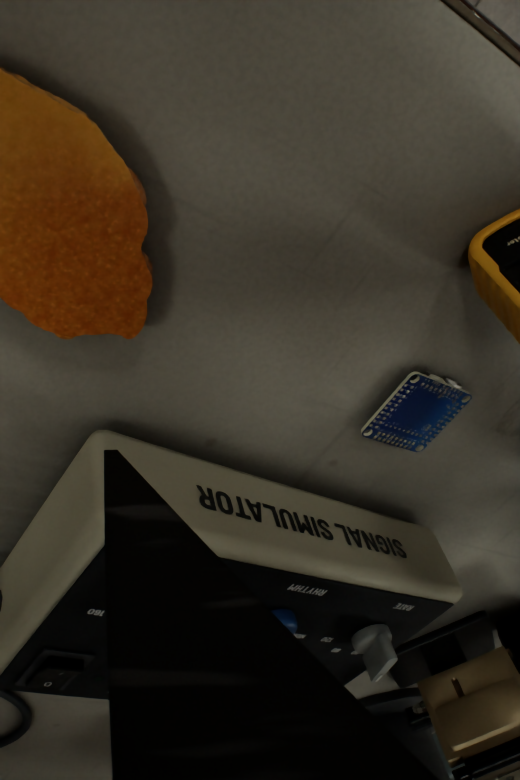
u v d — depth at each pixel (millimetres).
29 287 182
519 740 334
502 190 210
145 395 235
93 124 157
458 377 268
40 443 238
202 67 163
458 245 222
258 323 225
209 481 245
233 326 223
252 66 166
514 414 294
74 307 190
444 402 267
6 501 254
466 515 343
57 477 252
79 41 152
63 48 152
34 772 457
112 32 152
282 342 233
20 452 239
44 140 156
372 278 223
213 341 225
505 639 435
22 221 168
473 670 386
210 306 215
